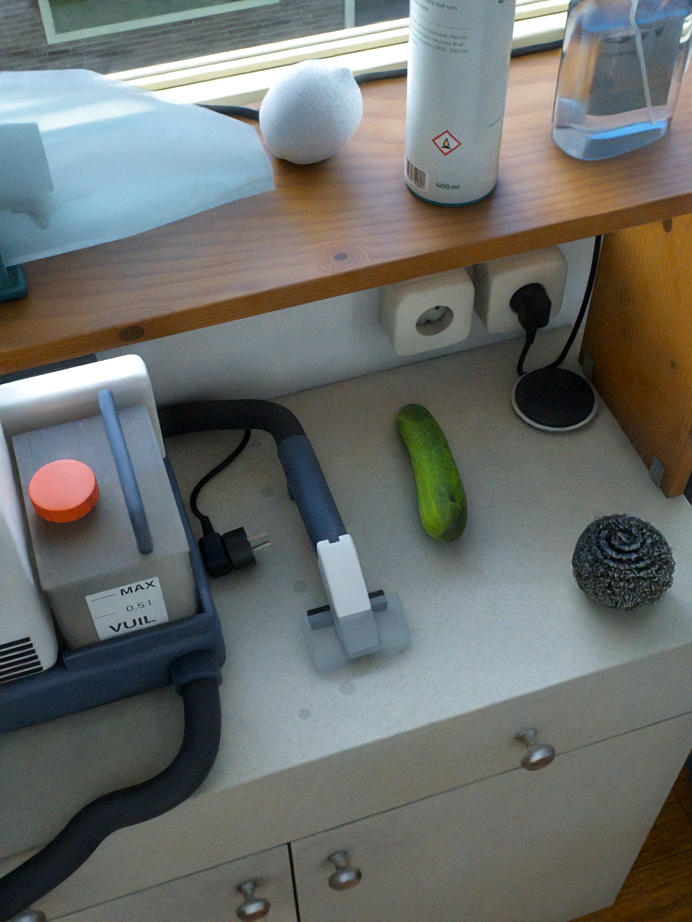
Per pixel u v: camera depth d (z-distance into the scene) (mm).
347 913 1290
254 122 863
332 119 778
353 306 1152
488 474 1144
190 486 1140
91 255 769
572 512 1113
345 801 1050
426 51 713
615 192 804
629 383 1133
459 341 1175
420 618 1040
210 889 1105
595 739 1133
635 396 1128
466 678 1001
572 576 1066
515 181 813
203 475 1148
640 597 1002
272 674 1006
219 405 1150
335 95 774
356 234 779
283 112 781
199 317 743
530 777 1154
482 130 751
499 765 1103
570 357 1245
